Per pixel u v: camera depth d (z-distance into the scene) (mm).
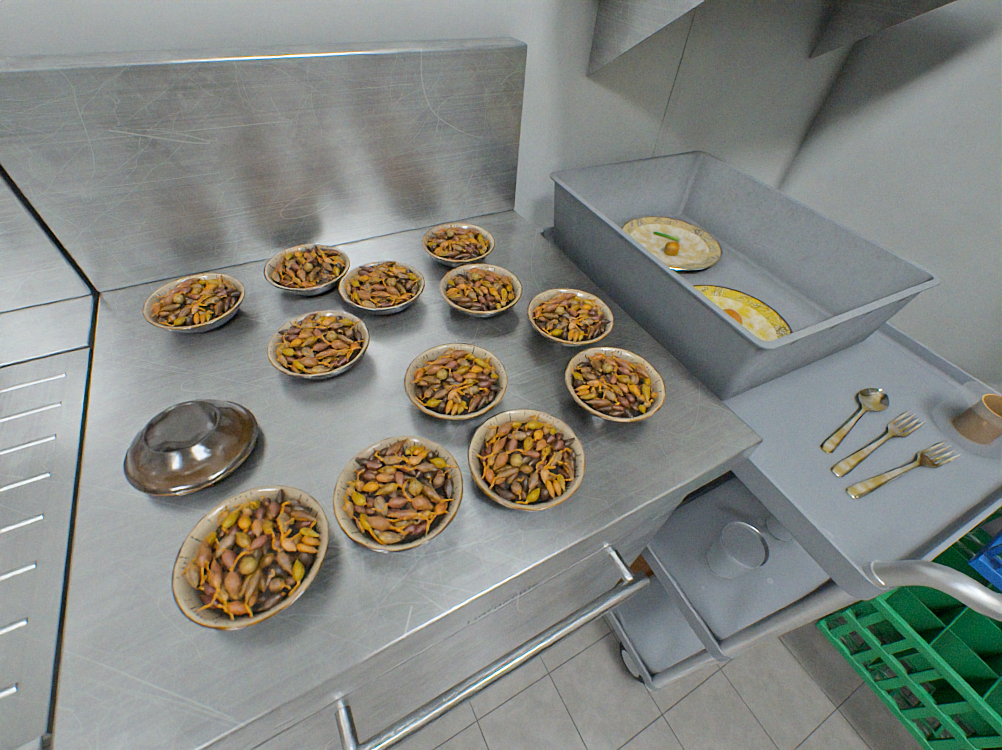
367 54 543
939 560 1006
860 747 1026
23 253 514
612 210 892
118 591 342
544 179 856
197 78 484
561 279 666
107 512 384
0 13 422
